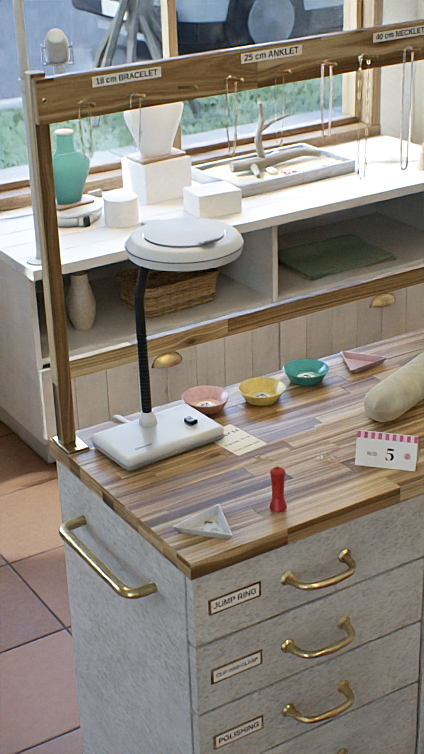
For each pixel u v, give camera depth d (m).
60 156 3.711
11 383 3.790
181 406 1.963
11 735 2.685
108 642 1.948
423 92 4.572
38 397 3.628
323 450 1.872
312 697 1.841
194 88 1.750
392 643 1.894
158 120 3.862
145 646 1.826
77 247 3.580
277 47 1.852
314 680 1.830
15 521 3.461
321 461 1.842
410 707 1.968
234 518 1.708
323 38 1.889
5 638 2.990
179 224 1.715
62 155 3.712
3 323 3.722
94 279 4.154
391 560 1.829
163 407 2.017
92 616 1.980
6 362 3.782
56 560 3.282
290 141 4.384
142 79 1.754
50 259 1.791
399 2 4.440
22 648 2.953
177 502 1.751
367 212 4.668
